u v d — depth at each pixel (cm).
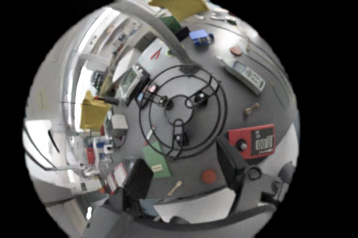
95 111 129.1
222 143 5.2
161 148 44.8
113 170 98.4
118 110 79.4
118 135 65.2
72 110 201.2
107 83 173.2
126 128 63.1
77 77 129.3
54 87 8.0
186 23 25.6
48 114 10.9
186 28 22.4
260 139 14.3
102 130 107.3
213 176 27.1
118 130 59.7
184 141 31.6
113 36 91.5
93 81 174.8
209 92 29.1
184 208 38.5
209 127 30.2
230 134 22.0
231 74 21.4
